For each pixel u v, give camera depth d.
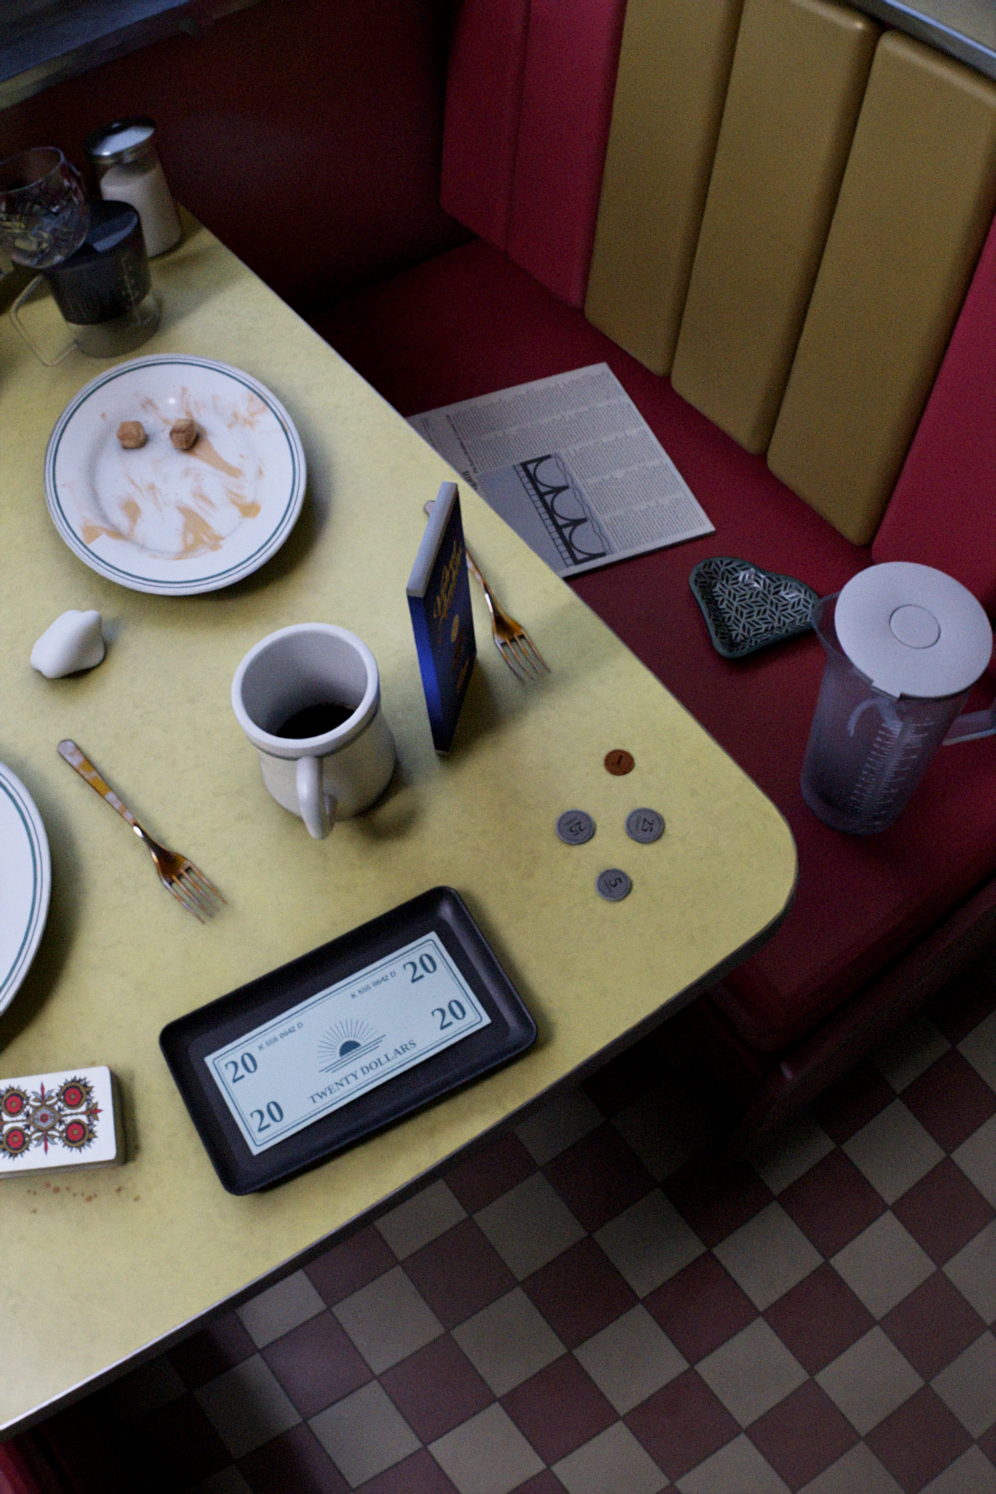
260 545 0.847
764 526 1.234
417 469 0.908
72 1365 0.582
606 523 1.240
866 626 0.863
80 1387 0.576
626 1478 1.149
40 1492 0.793
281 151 1.284
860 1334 1.212
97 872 0.745
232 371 0.950
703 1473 1.144
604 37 1.062
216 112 1.193
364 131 1.328
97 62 1.053
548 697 0.792
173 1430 1.199
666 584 1.201
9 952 0.694
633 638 1.168
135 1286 0.606
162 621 0.848
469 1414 1.201
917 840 1.034
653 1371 1.213
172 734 0.796
